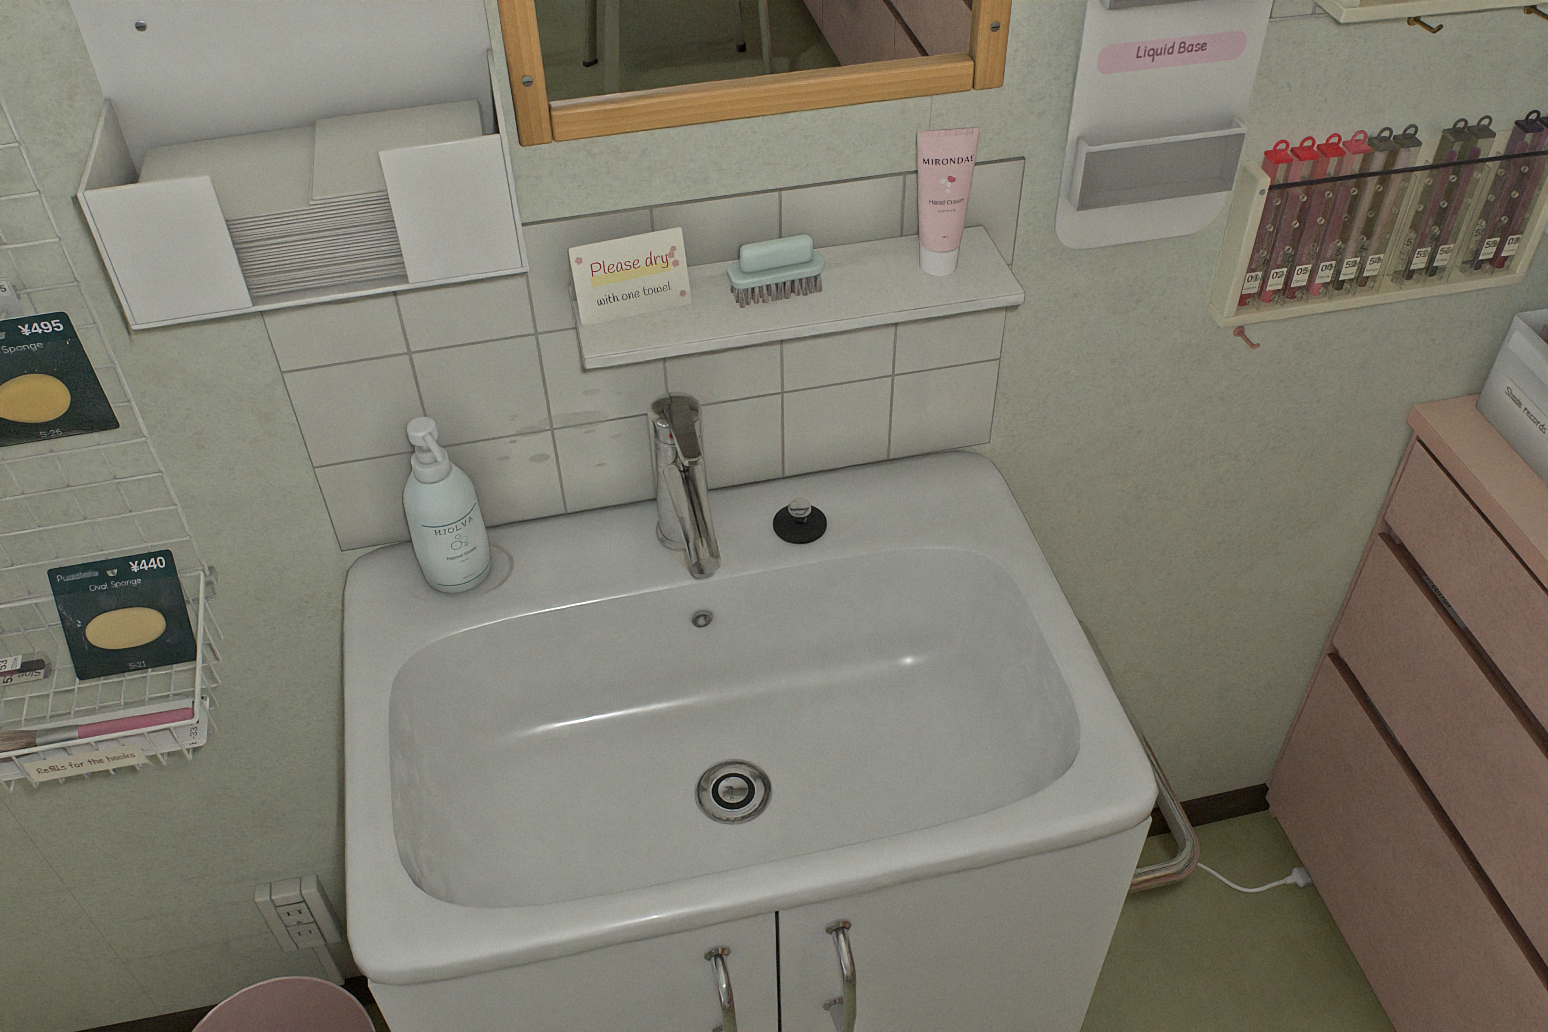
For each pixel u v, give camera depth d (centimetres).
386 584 115.7
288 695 130.3
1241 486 141.2
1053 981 117.8
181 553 115.2
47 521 109.6
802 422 120.3
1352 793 164.4
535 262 102.8
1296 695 172.8
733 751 119.7
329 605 123.4
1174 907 180.6
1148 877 116.4
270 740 134.2
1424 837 150.6
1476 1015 145.8
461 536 110.5
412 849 101.6
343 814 145.0
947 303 102.1
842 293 103.1
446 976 91.9
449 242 86.3
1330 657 164.8
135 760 106.9
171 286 83.8
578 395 112.6
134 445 106.5
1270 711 174.0
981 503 121.8
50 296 96.0
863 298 102.6
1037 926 109.5
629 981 100.4
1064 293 117.6
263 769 137.0
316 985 146.5
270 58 87.7
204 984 162.0
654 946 97.6
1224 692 168.2
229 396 105.4
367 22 87.6
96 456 106.4
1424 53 108.5
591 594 114.7
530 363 109.2
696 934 97.8
